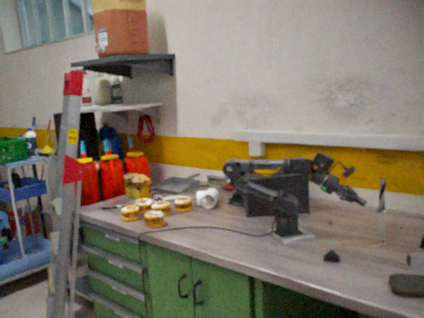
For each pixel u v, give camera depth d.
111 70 3.156
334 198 2.290
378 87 2.002
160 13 2.906
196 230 2.008
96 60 2.756
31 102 4.565
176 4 2.785
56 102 4.184
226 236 1.902
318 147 2.290
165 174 3.247
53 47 3.995
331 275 1.468
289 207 1.772
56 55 3.988
